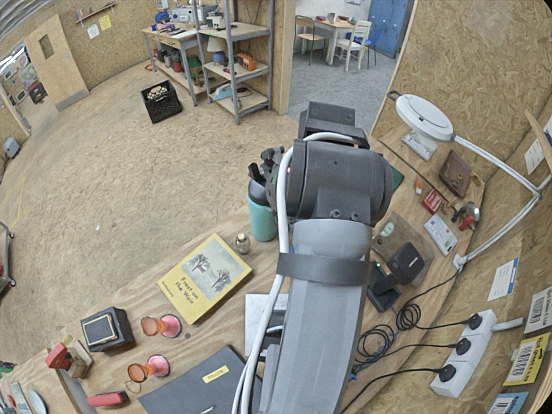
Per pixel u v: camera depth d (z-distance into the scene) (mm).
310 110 186
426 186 710
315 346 101
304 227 127
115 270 1271
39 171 1859
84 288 1166
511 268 260
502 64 358
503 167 277
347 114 183
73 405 210
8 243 1252
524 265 212
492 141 632
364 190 123
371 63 3294
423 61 752
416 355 396
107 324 391
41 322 916
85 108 2605
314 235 119
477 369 159
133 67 3366
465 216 631
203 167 1766
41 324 905
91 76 2881
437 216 618
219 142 1928
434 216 622
